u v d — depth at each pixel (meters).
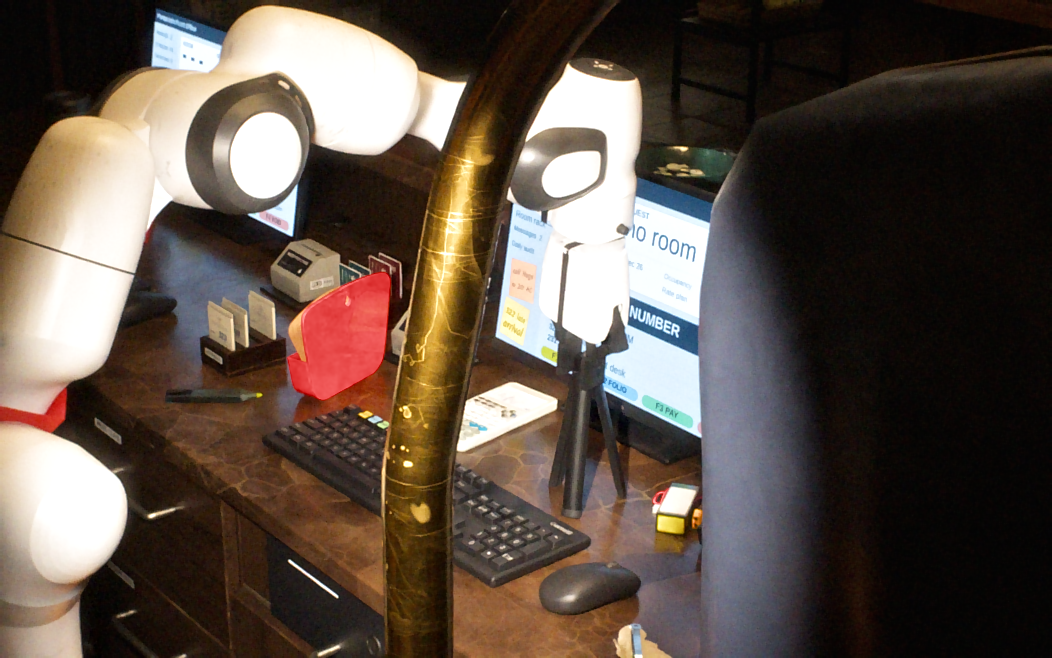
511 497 1.940
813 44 8.095
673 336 2.018
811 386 0.927
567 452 1.921
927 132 0.834
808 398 0.931
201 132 1.349
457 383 0.859
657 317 2.036
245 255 2.713
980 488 0.847
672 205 2.000
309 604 1.944
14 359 1.333
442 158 0.822
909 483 0.877
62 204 1.326
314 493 1.979
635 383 2.075
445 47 7.966
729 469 1.004
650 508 1.953
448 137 0.817
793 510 0.966
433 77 1.701
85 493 1.296
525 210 2.204
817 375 0.920
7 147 3.603
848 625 0.953
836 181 0.878
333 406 2.197
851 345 0.892
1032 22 4.499
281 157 1.369
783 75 7.535
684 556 1.854
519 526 1.863
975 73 0.830
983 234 0.810
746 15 6.770
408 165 2.505
